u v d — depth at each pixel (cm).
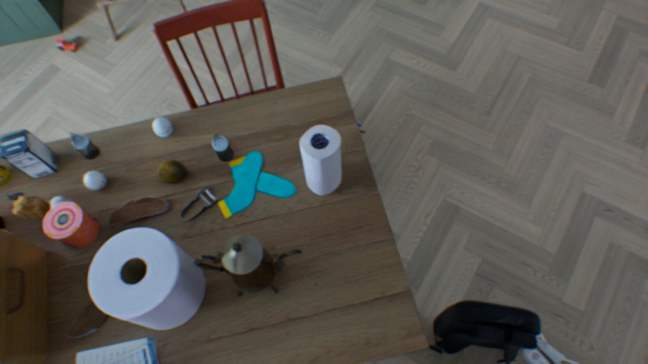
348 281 119.1
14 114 243.3
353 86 238.1
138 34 263.0
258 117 143.0
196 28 152.0
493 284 190.1
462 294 189.1
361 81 239.2
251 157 136.1
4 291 105.9
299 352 112.2
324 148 110.8
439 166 215.2
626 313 182.1
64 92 247.8
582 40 242.2
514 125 222.3
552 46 241.7
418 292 190.5
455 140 220.7
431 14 256.4
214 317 117.1
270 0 268.5
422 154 218.4
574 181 207.8
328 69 243.9
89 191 135.1
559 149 215.3
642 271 188.8
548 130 220.0
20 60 259.7
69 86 249.4
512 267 192.7
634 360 174.7
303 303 117.3
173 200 132.2
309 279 119.9
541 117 223.4
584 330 180.3
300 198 130.1
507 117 224.5
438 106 229.7
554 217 201.1
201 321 116.9
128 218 129.3
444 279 192.2
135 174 136.7
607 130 218.1
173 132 142.4
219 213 129.6
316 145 118.1
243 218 128.5
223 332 115.4
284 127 140.8
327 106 143.2
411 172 214.7
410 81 237.3
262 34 257.4
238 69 247.5
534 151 215.6
